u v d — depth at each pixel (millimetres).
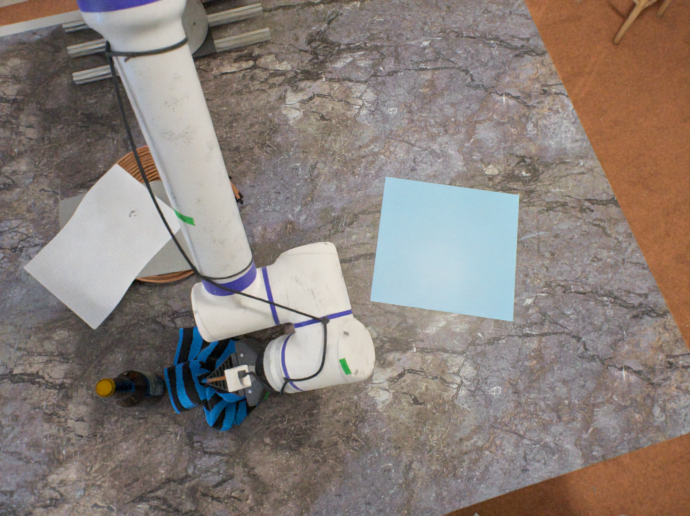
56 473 1002
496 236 1148
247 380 873
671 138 2227
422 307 1102
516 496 1842
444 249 1137
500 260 1133
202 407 1039
